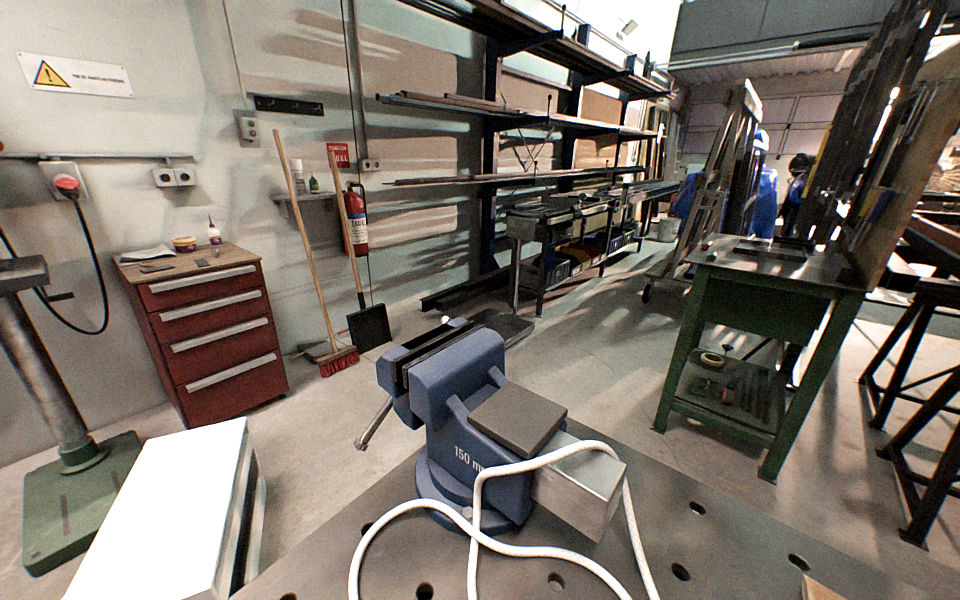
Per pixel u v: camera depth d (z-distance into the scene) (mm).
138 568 817
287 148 2036
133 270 1433
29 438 1547
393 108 2493
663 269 3210
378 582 373
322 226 2319
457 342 465
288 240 2175
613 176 5755
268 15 1806
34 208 1393
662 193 5002
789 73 7078
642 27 5397
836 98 6745
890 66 1946
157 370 1811
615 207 3309
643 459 527
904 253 1692
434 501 431
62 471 1396
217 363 1608
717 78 7338
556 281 3010
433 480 456
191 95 1660
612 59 4904
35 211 1397
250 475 1366
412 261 3013
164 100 1595
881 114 1770
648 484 487
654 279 3126
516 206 2682
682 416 1841
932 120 1044
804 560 398
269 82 1885
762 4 5725
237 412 1735
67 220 1467
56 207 1435
